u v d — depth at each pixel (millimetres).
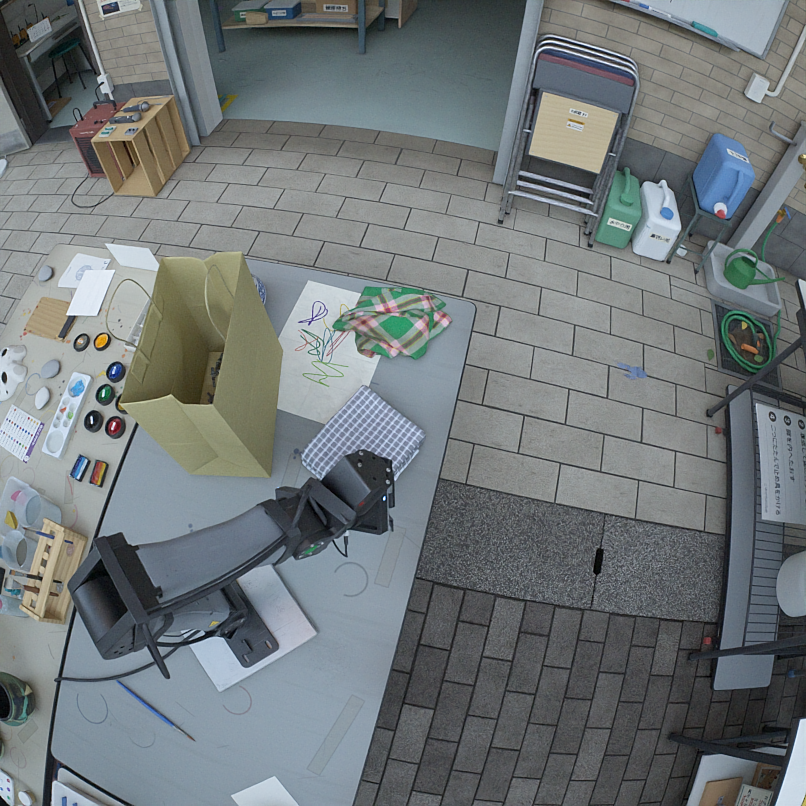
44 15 2345
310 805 632
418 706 1345
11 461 904
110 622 393
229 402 676
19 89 2155
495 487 1658
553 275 2053
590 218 2076
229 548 487
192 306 848
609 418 1779
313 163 2319
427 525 864
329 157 2341
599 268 2087
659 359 1899
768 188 1760
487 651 1425
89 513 873
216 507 859
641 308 2005
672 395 1831
